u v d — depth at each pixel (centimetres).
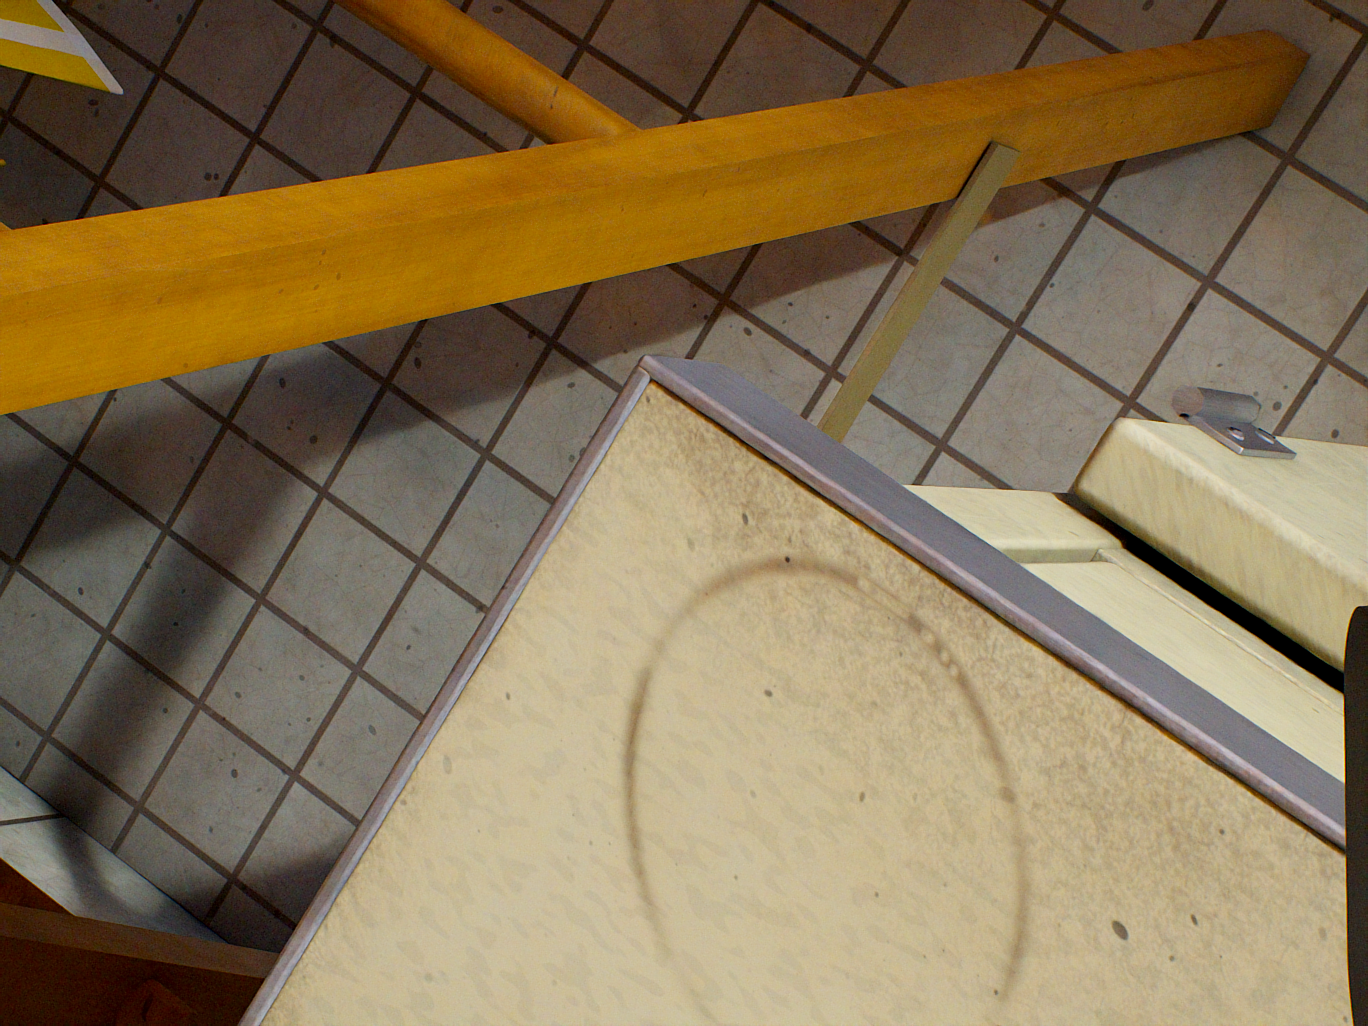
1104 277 127.9
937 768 46.9
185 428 142.3
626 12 134.5
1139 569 62.8
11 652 145.7
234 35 140.8
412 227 76.0
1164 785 45.8
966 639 46.7
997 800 46.6
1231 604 74.7
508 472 137.0
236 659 141.8
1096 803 46.1
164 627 143.0
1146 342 127.4
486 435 137.3
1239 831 45.4
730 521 47.9
